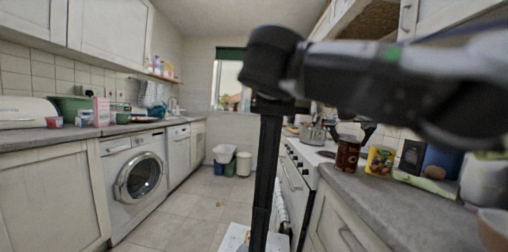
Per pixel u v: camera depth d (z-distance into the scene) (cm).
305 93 16.2
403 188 31.0
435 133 9.5
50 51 63.8
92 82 92.0
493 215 13.9
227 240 53.4
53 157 45.4
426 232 17.4
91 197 60.2
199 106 220.5
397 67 8.3
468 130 7.7
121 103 119.0
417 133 10.9
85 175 57.5
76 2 58.8
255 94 30.1
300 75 16.0
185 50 210.6
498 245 10.6
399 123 10.5
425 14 33.6
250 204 140.4
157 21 147.9
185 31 194.5
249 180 193.9
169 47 177.5
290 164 85.8
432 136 9.7
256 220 38.7
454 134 8.4
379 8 49.9
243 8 141.8
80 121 64.0
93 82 92.7
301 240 55.9
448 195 27.2
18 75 55.8
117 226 76.7
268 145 34.7
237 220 115.7
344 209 32.2
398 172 40.5
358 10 52.1
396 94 9.1
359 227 26.3
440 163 38.3
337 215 35.6
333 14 90.5
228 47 202.0
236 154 226.9
